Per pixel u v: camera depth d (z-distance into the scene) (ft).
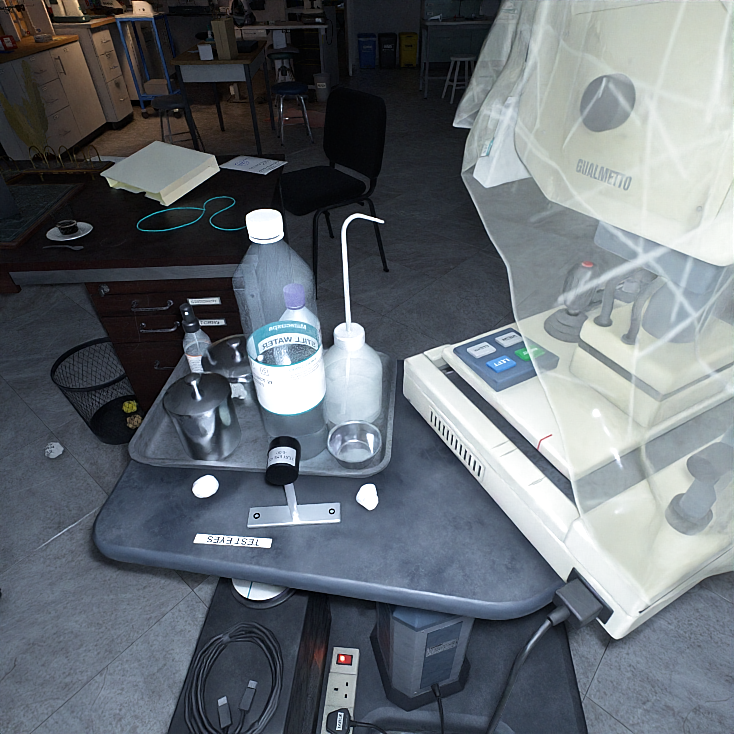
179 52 25.024
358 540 1.847
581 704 3.500
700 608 4.211
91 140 15.482
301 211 7.380
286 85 14.094
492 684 3.572
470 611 1.676
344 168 13.190
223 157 6.071
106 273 4.177
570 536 1.569
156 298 4.367
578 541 1.541
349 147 8.213
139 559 1.840
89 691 3.794
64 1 14.558
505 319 7.591
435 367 2.230
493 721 1.847
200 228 4.465
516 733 3.349
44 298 8.231
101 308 4.401
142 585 4.423
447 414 2.060
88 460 5.539
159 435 2.263
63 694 3.782
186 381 1.954
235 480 2.068
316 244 7.588
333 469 1.992
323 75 19.275
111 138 15.641
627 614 1.455
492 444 1.870
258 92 20.859
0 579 4.491
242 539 1.856
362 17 24.522
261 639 2.575
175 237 4.324
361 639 3.815
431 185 12.120
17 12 14.042
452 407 2.030
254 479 2.071
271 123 16.101
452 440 2.091
